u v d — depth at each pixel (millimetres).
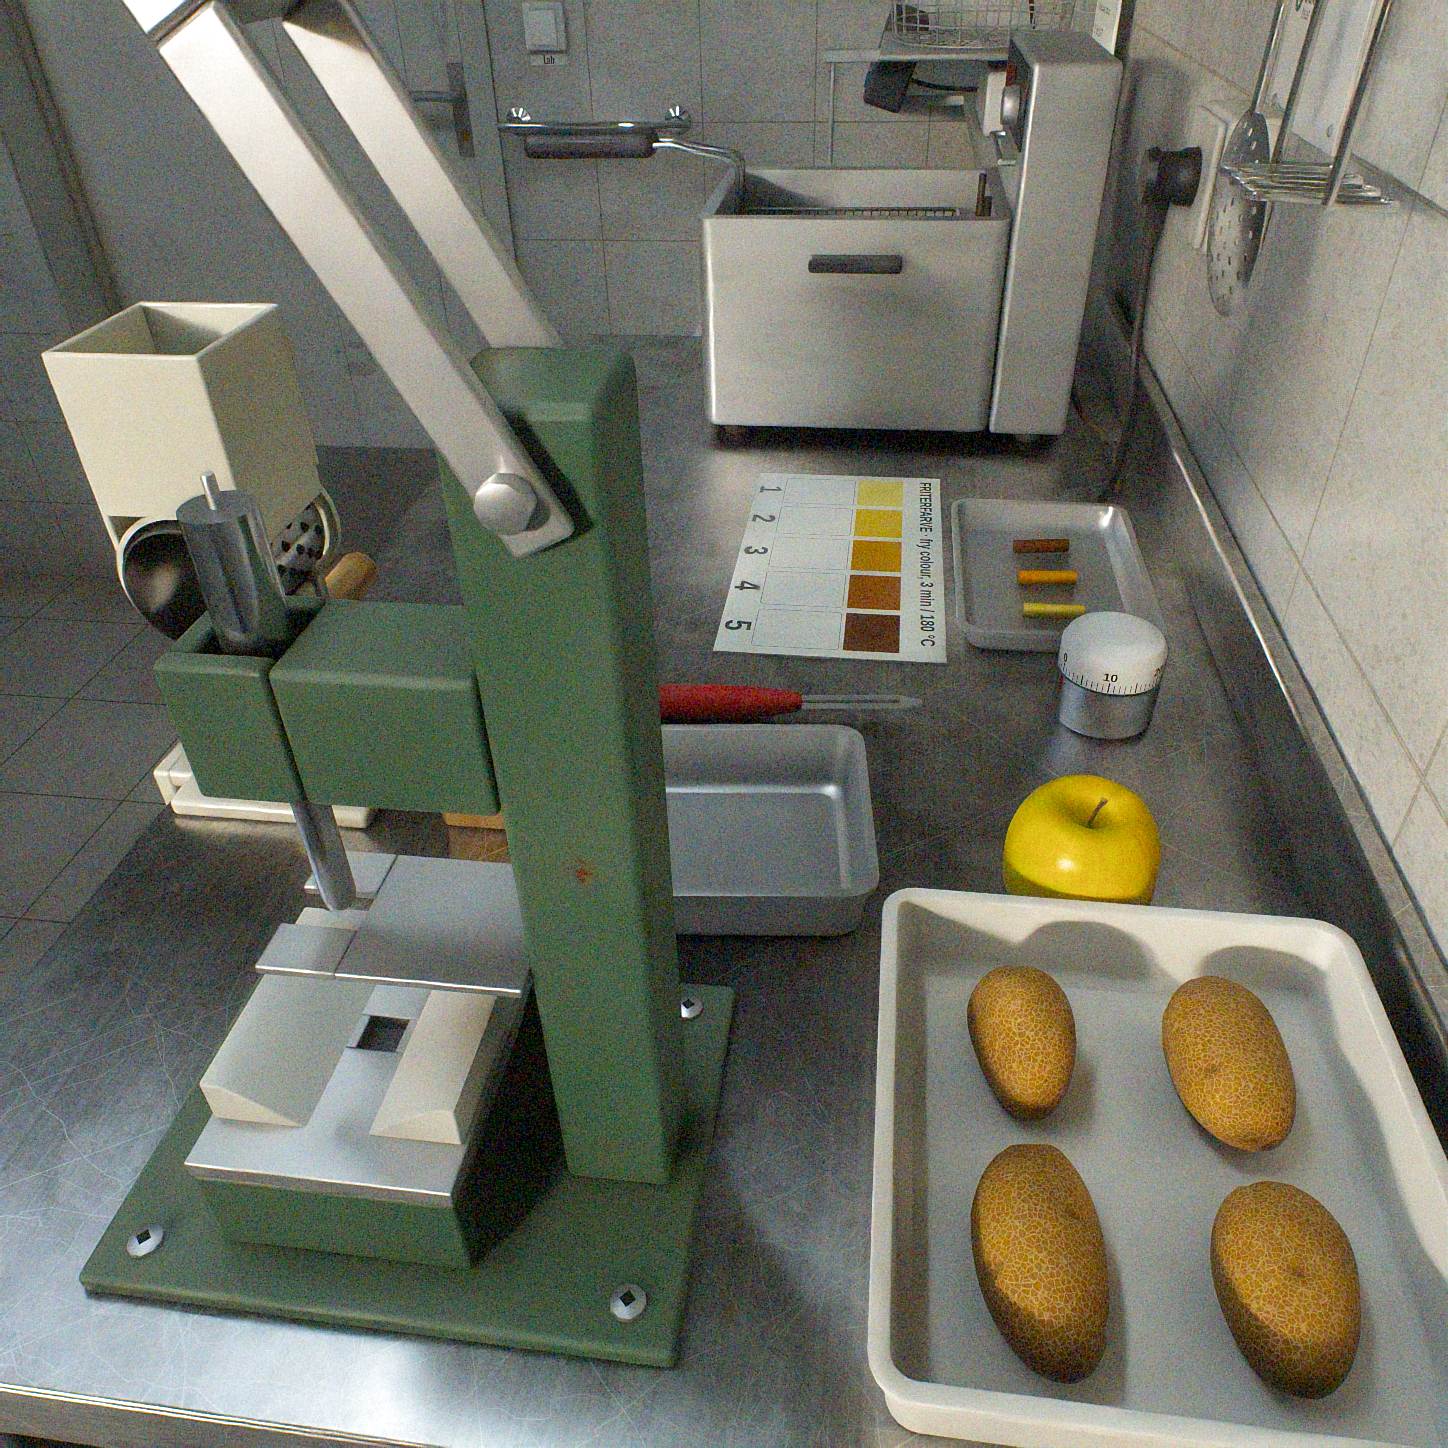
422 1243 415
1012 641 765
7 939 1810
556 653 301
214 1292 419
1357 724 571
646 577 324
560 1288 417
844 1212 449
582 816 335
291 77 2202
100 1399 400
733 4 1898
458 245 287
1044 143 907
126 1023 534
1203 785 656
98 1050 522
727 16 1910
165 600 578
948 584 853
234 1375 404
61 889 1900
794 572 870
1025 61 917
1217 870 599
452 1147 407
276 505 555
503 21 1960
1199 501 823
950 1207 446
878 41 1901
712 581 865
